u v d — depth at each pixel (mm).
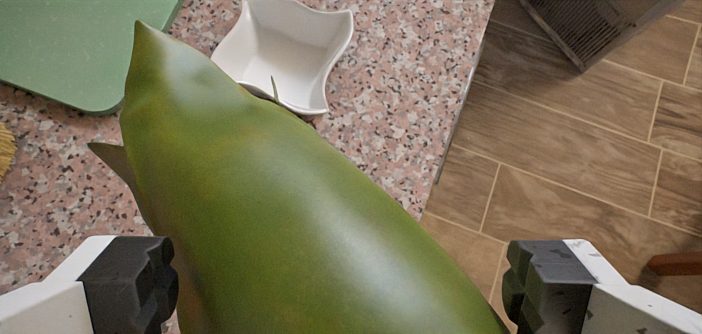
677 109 1431
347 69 374
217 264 96
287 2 349
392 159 358
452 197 1296
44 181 330
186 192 106
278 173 105
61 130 340
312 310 85
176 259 105
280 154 110
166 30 365
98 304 82
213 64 140
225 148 110
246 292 90
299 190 102
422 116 369
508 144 1354
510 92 1399
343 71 373
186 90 130
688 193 1362
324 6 387
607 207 1330
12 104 342
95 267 84
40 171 332
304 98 360
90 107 337
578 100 1411
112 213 328
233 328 90
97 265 84
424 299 87
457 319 87
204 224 100
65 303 78
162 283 95
